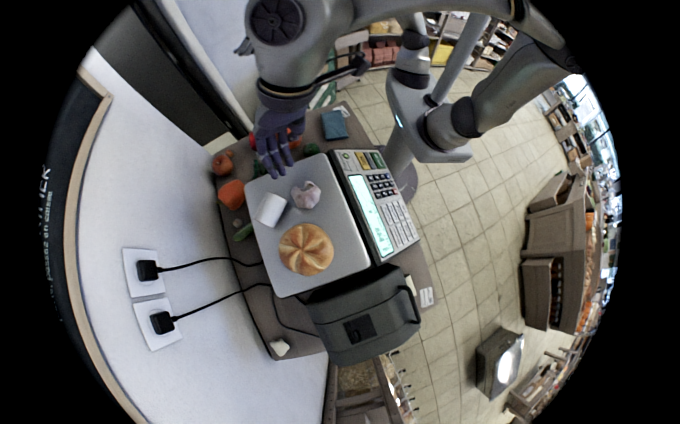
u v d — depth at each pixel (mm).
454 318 1072
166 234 276
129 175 193
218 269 421
